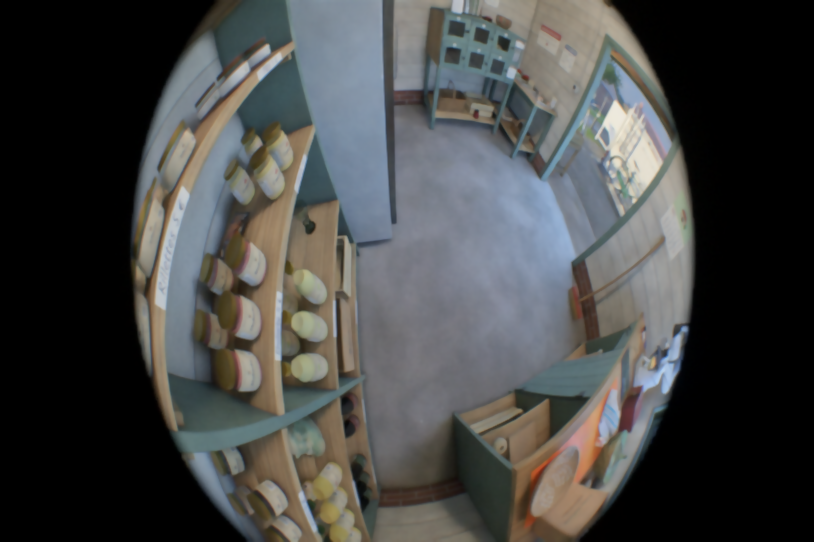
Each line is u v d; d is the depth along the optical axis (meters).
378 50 0.448
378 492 0.730
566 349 1.234
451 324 1.319
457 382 1.166
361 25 0.358
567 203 1.915
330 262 0.786
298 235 0.823
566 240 1.680
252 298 0.317
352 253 1.261
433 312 1.345
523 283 1.461
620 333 0.695
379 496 0.705
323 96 0.538
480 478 0.540
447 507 0.579
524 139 1.933
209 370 0.212
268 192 0.382
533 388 0.899
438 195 1.731
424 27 1.424
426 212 1.652
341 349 1.026
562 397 0.585
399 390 1.132
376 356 1.208
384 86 0.576
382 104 0.632
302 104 0.467
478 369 1.202
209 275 0.226
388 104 0.637
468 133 2.161
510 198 1.801
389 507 0.622
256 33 0.175
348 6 0.288
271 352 0.283
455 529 0.381
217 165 0.305
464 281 1.443
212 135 0.115
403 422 1.047
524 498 0.232
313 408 0.393
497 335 1.296
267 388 0.252
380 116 0.676
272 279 0.340
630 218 0.685
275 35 0.225
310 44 0.354
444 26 1.082
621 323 0.778
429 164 1.877
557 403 0.608
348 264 1.159
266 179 0.352
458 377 1.180
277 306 0.327
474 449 0.661
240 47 0.170
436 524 0.449
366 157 0.839
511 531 0.164
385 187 1.032
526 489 0.249
